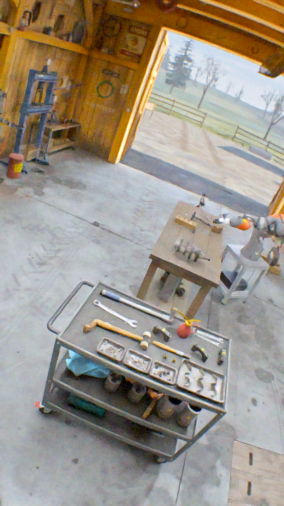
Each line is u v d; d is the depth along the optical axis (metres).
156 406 1.691
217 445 2.054
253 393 2.599
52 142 5.728
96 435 1.862
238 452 2.042
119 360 1.431
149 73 6.028
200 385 1.480
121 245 3.979
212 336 1.824
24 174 4.805
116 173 6.261
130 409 1.622
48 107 4.887
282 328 3.625
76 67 5.904
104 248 3.788
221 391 1.478
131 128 6.688
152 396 1.673
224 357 1.641
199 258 2.490
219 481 1.804
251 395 2.572
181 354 1.603
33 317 2.526
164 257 2.463
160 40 5.498
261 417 2.386
